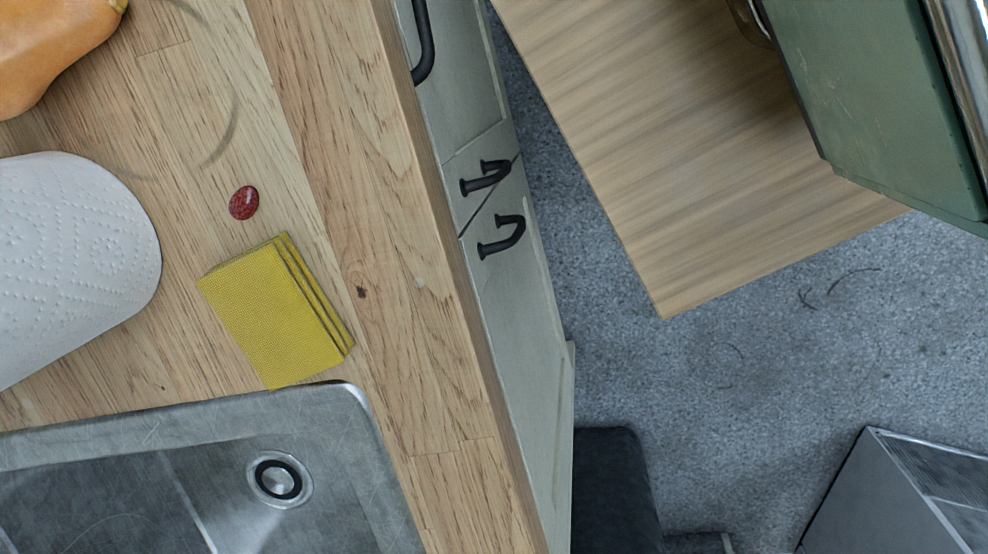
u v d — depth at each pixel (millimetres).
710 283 433
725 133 394
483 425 402
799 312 1290
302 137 344
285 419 418
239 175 358
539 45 388
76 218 325
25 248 292
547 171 1246
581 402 1440
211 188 363
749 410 1392
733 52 376
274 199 360
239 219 360
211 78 338
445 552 449
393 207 353
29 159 339
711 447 1442
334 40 322
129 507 629
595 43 384
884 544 1192
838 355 1315
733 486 1476
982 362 1280
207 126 349
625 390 1413
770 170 399
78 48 316
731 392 1381
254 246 363
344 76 328
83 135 361
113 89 348
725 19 369
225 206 366
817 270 1252
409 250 362
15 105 318
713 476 1472
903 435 1340
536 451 706
